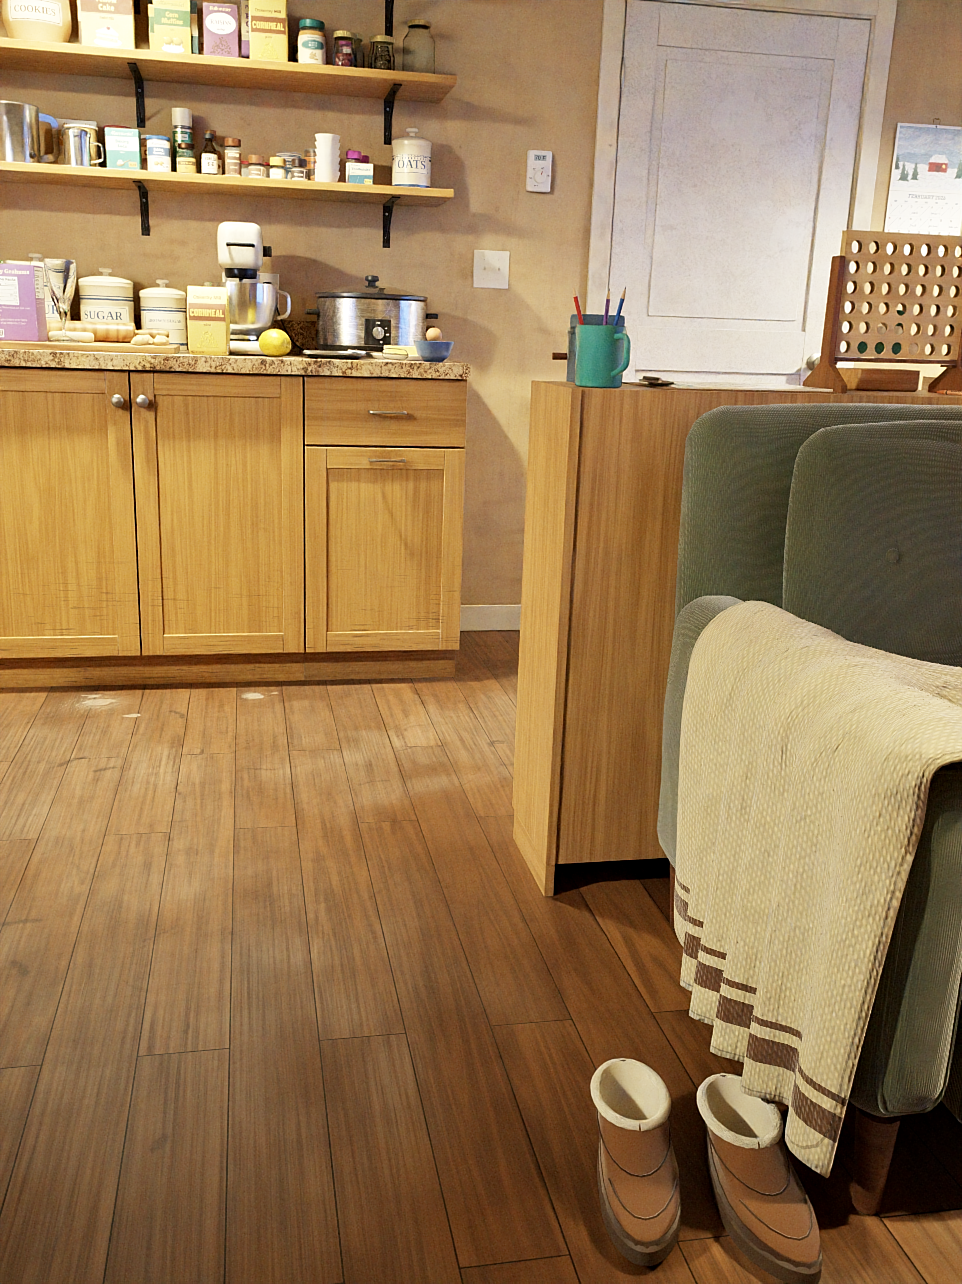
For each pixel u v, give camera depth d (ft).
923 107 12.634
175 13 10.380
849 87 12.433
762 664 4.853
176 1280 4.117
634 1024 5.724
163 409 10.022
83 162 10.427
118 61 10.362
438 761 9.123
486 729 9.898
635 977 6.143
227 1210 4.444
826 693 4.438
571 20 11.726
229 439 10.191
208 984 5.944
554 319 12.462
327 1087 5.173
